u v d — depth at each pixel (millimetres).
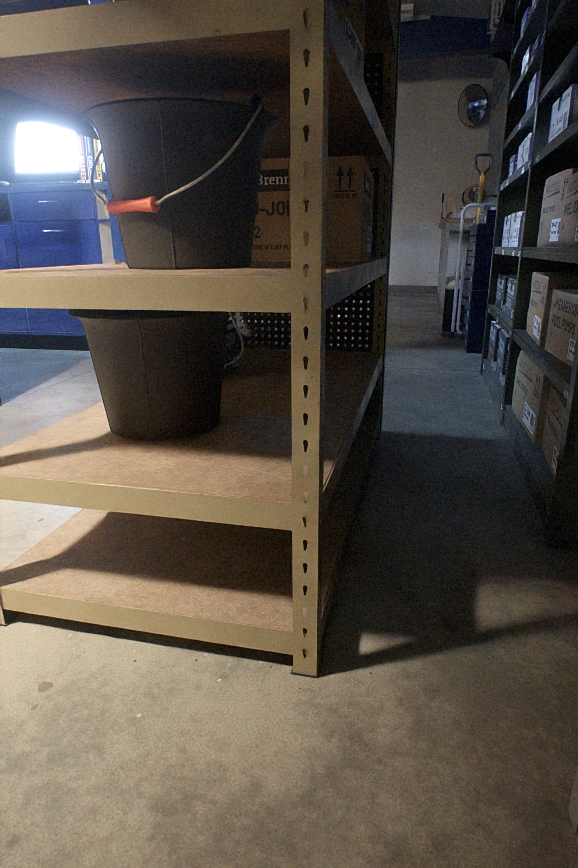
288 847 634
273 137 1422
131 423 1045
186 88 973
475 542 1290
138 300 759
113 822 662
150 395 1014
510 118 2589
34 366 3245
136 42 657
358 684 874
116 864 616
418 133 7507
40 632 995
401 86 7377
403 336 4221
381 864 615
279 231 1285
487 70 6800
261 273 760
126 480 880
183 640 975
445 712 819
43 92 984
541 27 2176
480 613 1041
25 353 3655
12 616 1032
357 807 680
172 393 1020
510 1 4103
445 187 7639
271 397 1357
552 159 1817
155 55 802
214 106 816
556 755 746
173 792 700
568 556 1228
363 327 1967
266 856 624
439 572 1173
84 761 743
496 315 2513
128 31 655
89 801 688
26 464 947
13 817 667
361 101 955
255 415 1214
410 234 7928
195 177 855
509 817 665
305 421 1170
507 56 5197
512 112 2580
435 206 7741
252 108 842
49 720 808
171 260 905
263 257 1310
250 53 798
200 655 938
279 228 1283
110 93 998
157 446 1029
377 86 1725
